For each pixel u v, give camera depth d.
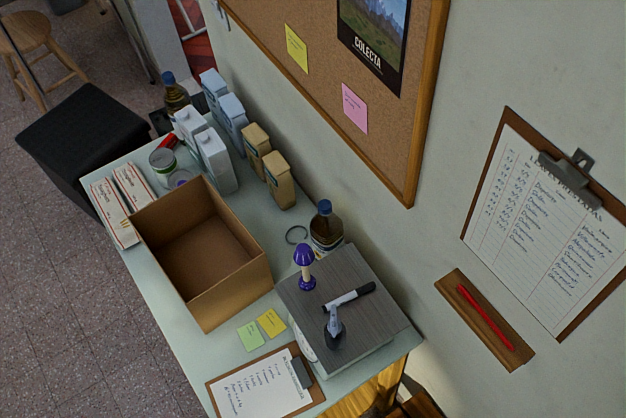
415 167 0.915
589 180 0.601
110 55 3.108
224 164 1.509
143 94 2.938
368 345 1.198
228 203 1.606
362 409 1.830
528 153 0.663
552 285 0.766
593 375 0.805
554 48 0.553
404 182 0.992
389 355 1.350
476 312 0.964
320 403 1.301
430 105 0.794
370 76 0.894
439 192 0.921
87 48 3.149
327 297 1.261
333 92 1.056
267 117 1.581
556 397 0.942
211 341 1.394
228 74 1.706
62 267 2.428
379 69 0.854
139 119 2.293
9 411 2.117
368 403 1.839
